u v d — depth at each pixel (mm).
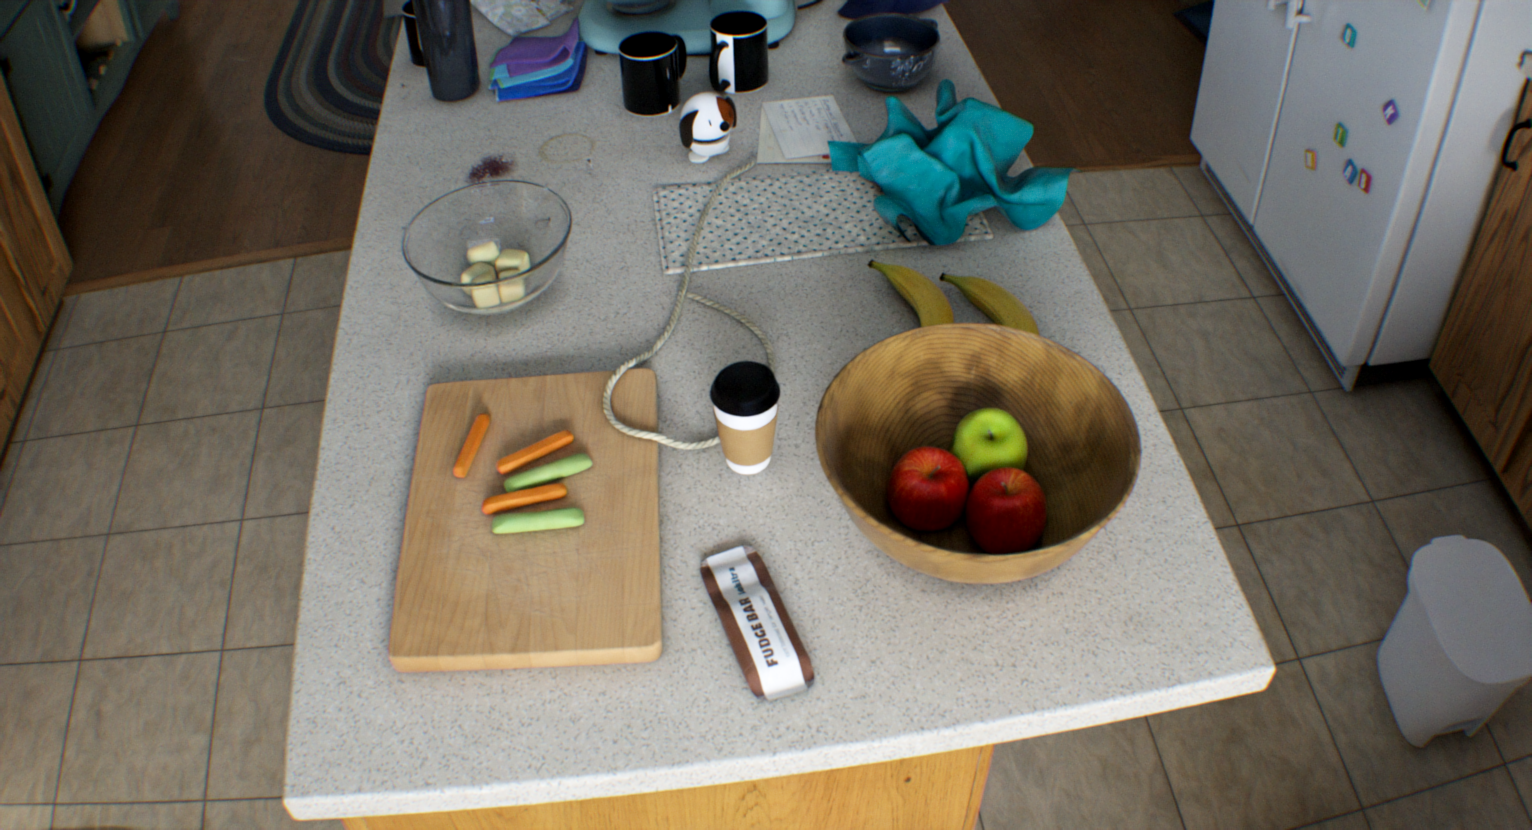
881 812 1204
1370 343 2513
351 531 1209
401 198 1615
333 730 1045
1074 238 3039
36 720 2042
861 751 1049
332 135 3438
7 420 2411
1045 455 1239
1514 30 1973
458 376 1367
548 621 1108
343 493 1245
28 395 2689
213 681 2132
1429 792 1937
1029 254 1510
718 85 1743
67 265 2797
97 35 3643
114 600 2257
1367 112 2291
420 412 1328
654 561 1157
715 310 1439
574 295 1462
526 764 1027
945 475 1167
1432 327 2510
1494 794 1919
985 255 1508
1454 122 2114
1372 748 2011
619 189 1613
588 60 1864
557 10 1974
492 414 1293
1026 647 1110
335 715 1056
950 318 1387
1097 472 1189
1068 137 3367
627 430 1265
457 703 1070
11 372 2459
